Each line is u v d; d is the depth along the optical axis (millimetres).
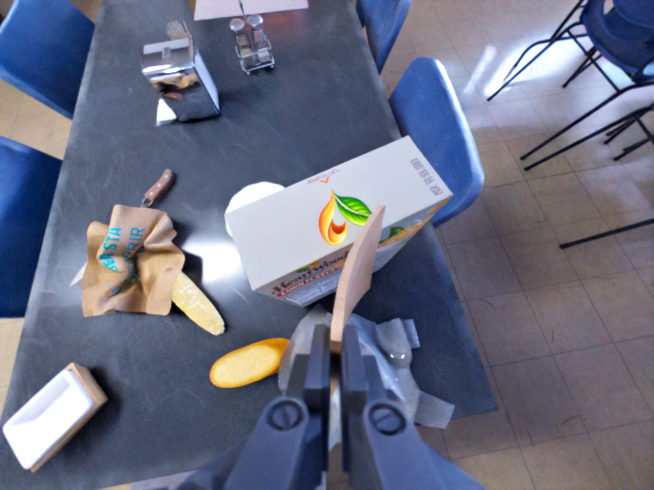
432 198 195
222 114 654
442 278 485
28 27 748
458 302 468
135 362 452
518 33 1803
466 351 439
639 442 964
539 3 1913
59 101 768
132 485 485
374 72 688
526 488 929
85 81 717
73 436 416
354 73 689
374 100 652
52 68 788
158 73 520
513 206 1330
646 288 1161
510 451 969
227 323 470
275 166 591
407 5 659
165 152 617
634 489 917
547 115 1534
